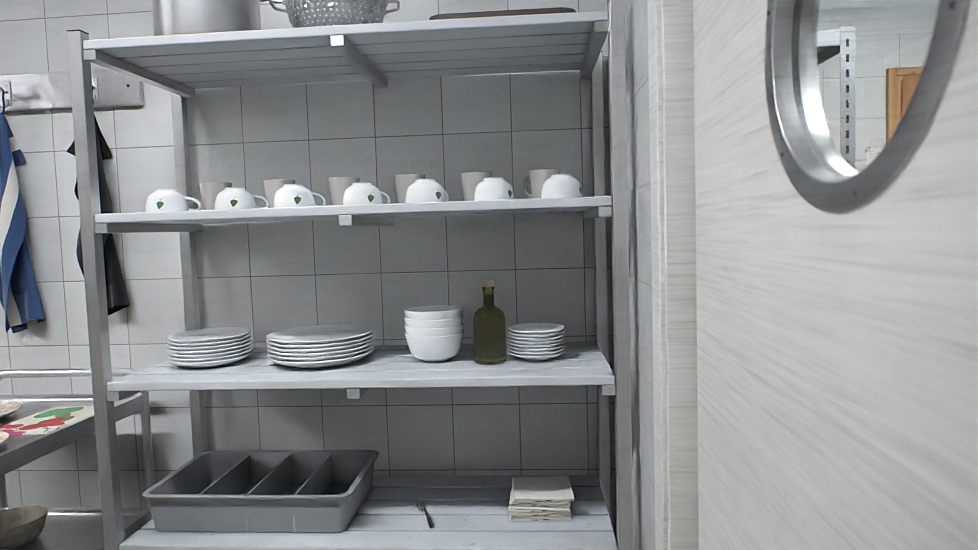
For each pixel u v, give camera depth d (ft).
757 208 2.480
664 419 3.586
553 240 6.084
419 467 6.324
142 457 6.520
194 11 4.962
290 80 5.911
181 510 5.131
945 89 1.334
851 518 1.789
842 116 5.265
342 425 6.350
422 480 6.102
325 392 6.340
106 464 4.930
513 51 5.178
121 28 6.237
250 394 6.395
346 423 6.346
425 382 4.724
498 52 5.193
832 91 10.187
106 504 4.952
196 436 6.298
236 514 5.103
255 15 5.324
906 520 1.519
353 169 6.171
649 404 4.239
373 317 6.255
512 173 6.069
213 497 5.052
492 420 6.242
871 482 1.677
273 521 5.091
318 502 5.040
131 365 6.462
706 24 3.112
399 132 6.117
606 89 5.957
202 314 6.374
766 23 2.302
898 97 10.077
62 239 6.424
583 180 6.027
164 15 5.001
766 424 2.442
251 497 5.030
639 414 4.665
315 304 6.287
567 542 4.816
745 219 2.623
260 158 6.227
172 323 6.402
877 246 1.619
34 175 6.399
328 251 6.242
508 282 6.141
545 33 4.720
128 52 4.847
